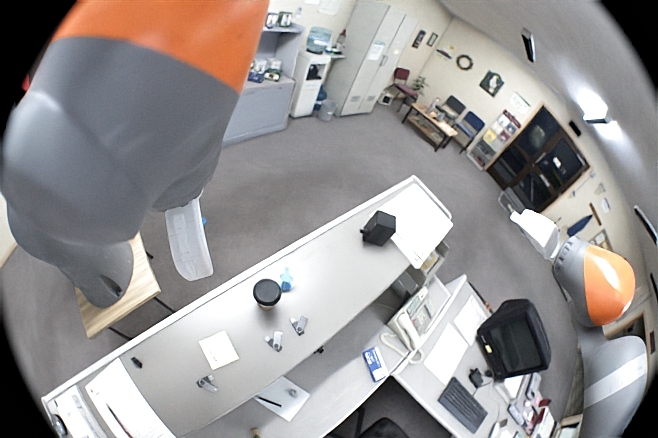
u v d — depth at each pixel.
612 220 2.055
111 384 0.261
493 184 4.098
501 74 2.954
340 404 0.748
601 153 1.897
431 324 1.036
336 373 0.819
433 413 0.833
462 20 2.760
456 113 4.195
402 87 3.852
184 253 0.169
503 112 3.350
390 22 1.956
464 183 3.513
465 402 0.869
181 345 0.426
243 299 0.552
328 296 0.636
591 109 1.188
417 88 4.244
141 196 0.062
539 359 0.733
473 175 3.861
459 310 1.216
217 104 0.073
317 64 2.367
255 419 0.614
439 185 3.143
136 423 0.239
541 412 0.901
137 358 0.349
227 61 0.061
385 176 2.782
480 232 2.943
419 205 0.949
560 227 3.287
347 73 2.673
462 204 3.125
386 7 1.730
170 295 1.323
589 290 0.193
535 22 0.754
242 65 0.072
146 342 0.385
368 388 0.817
